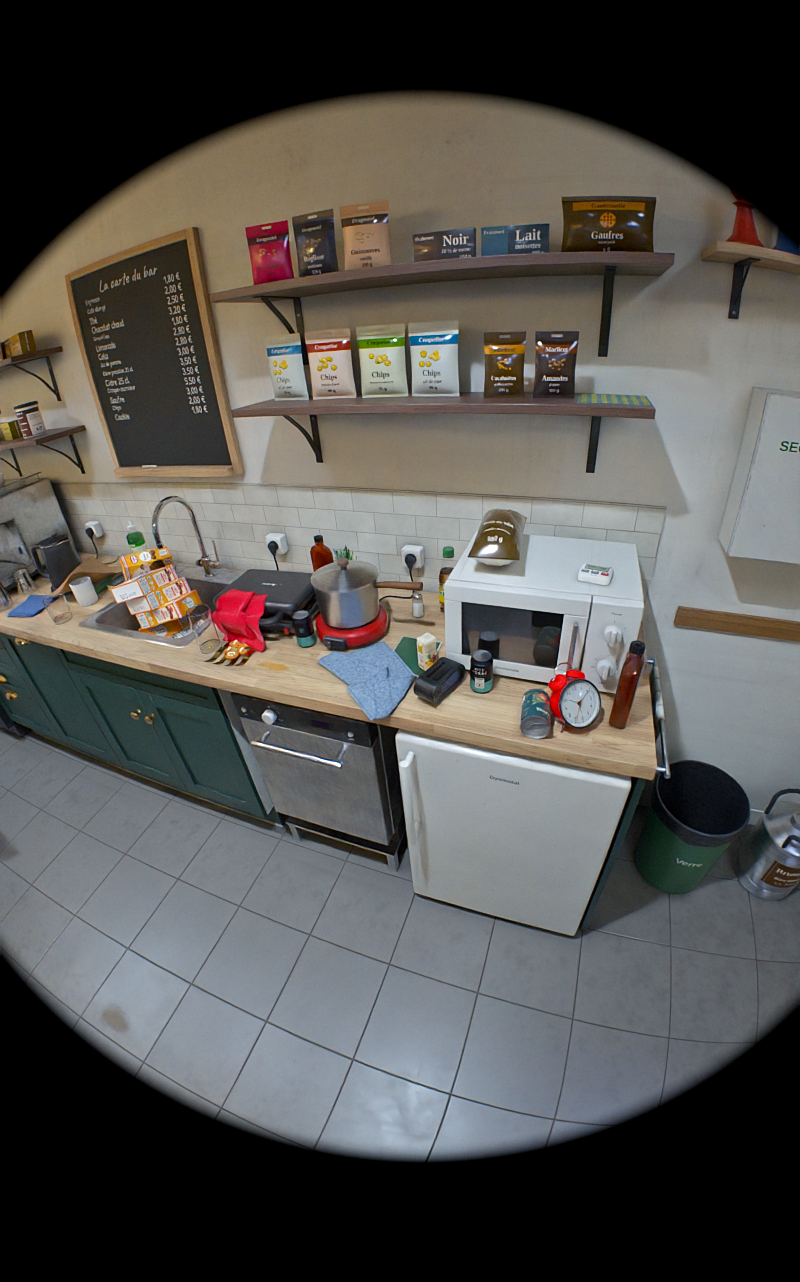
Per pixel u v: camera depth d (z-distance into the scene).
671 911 1.506
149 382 1.538
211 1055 1.190
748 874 1.509
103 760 2.207
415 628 1.454
